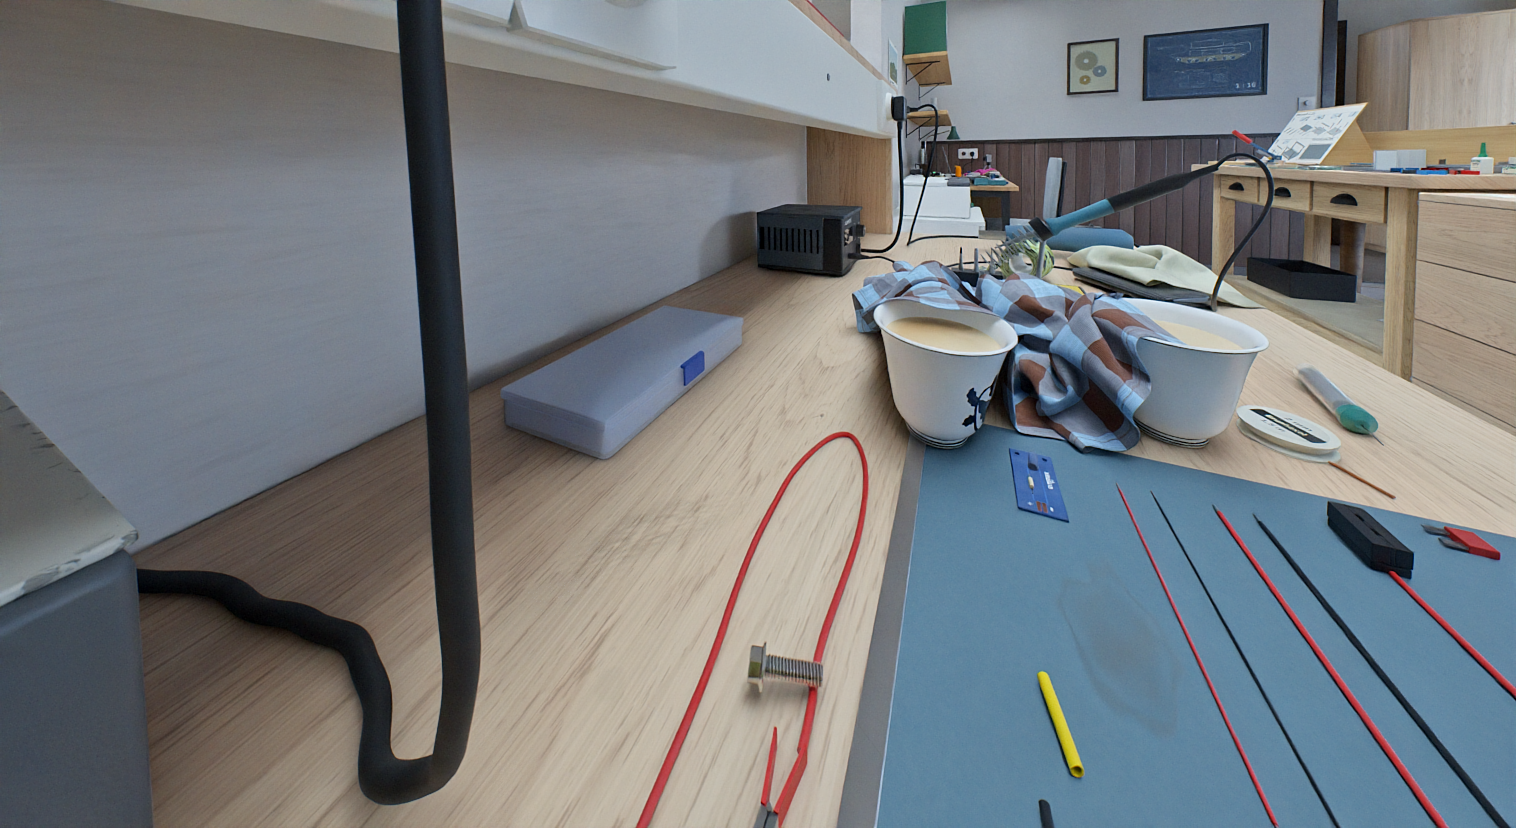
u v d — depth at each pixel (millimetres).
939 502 216
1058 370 282
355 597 174
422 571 185
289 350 242
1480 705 135
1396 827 111
